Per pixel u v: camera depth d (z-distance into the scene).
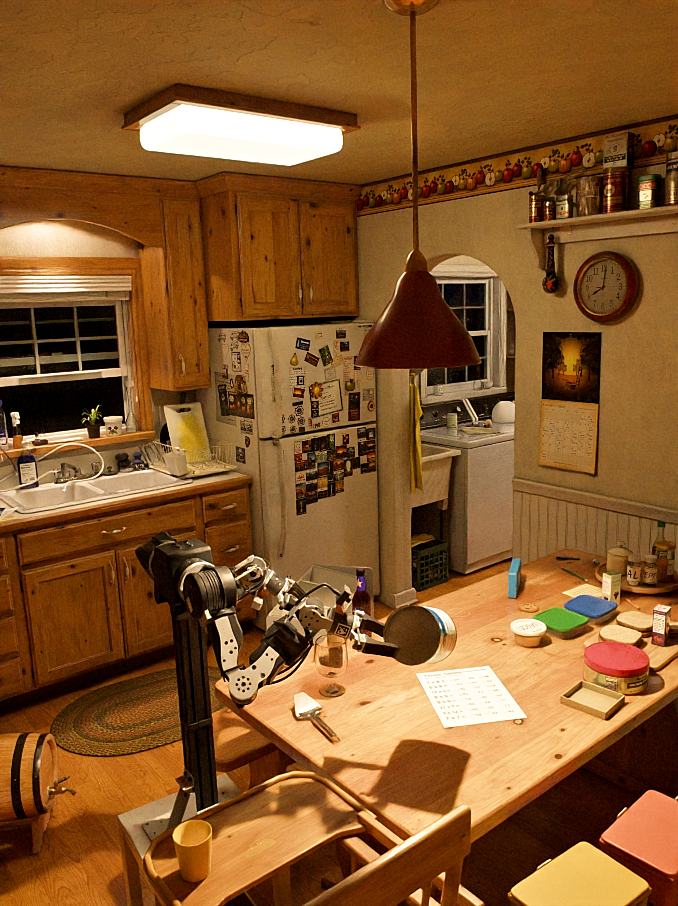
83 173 3.409
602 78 2.220
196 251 3.860
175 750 3.018
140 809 1.950
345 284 4.141
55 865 2.388
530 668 2.084
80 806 2.681
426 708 1.895
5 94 2.181
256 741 2.290
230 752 2.236
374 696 1.963
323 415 3.998
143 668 3.733
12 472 3.721
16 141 2.772
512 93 2.362
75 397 4.023
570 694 1.927
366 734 1.788
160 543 1.831
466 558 4.811
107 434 4.031
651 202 2.711
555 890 1.414
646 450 2.978
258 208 3.717
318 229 3.975
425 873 1.133
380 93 2.324
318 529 4.083
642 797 1.673
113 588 3.499
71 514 3.319
